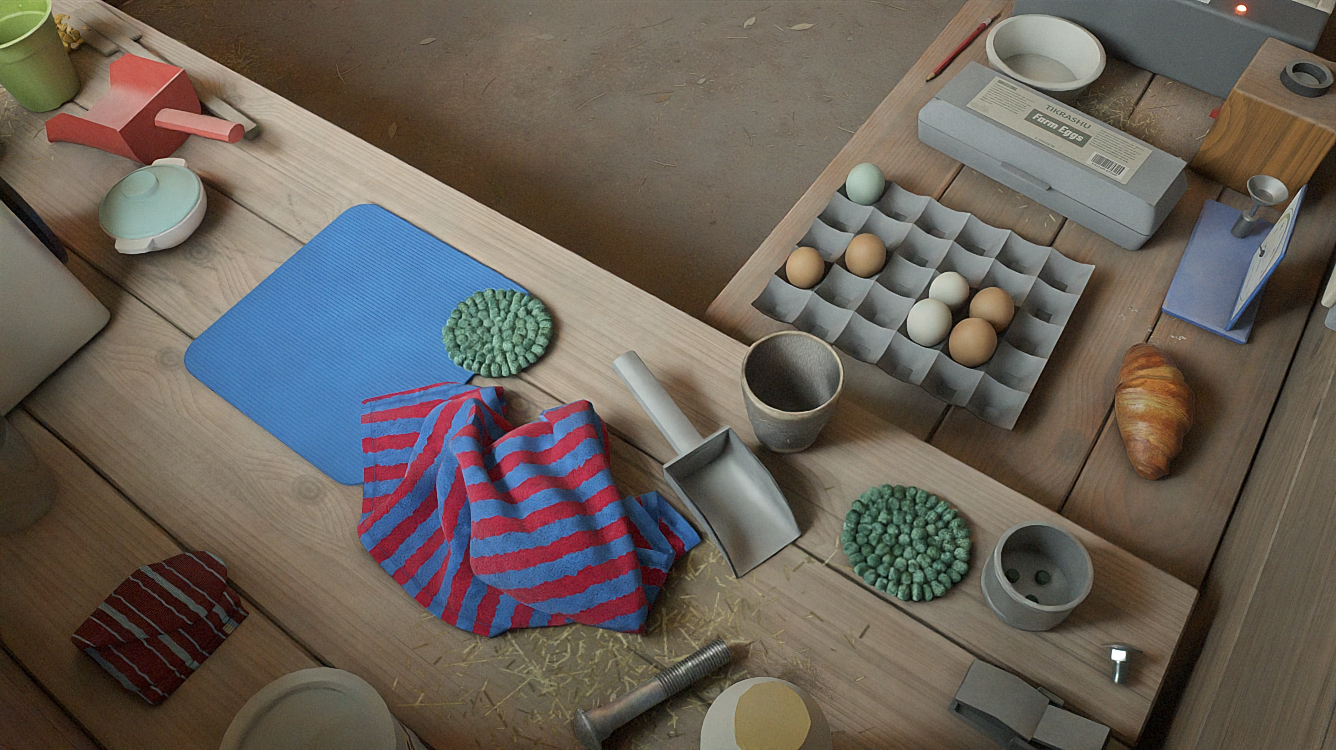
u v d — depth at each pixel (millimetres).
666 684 703
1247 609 694
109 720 720
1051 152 1049
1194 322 991
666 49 2534
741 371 776
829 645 738
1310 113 995
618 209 2208
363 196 1029
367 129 2394
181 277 973
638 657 736
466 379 883
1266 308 1006
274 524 811
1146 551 856
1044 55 1240
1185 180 1043
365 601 769
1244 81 1026
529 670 733
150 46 1195
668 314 925
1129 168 1031
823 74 2457
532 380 888
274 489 830
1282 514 736
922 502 794
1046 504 886
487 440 812
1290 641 576
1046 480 900
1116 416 929
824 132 2333
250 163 1065
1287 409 892
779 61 2491
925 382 937
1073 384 959
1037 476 902
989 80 1120
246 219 1017
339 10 2684
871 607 754
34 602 777
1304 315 999
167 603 760
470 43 2575
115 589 768
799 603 758
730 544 784
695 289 2067
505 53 2546
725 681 724
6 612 772
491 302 921
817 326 1004
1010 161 1082
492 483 760
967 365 947
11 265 819
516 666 736
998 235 1045
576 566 723
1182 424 893
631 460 836
